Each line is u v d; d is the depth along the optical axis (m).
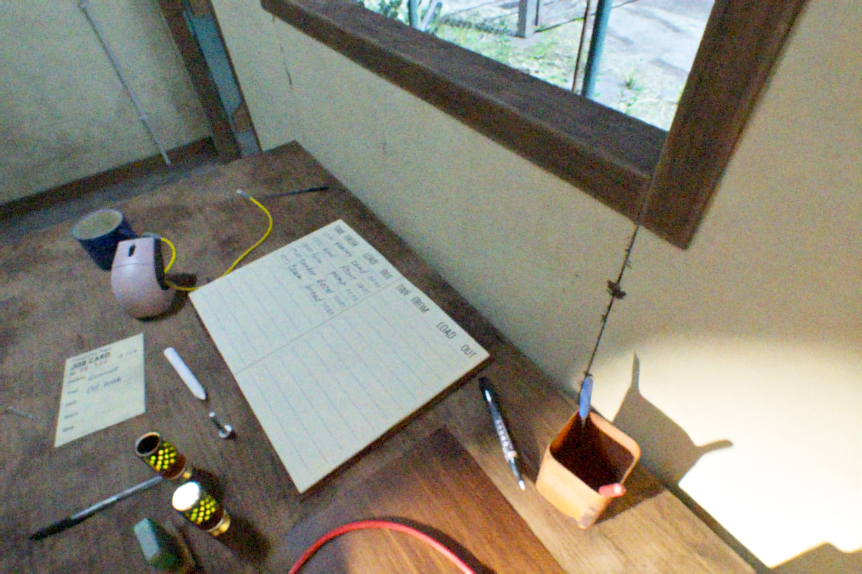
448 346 0.631
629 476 0.509
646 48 3.408
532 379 0.603
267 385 0.599
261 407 0.576
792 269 0.305
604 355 0.514
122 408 0.603
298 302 0.700
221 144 2.444
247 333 0.663
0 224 2.231
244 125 2.419
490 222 0.586
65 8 1.960
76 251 0.844
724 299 0.356
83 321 0.718
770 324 0.335
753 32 0.260
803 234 0.290
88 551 0.485
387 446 0.549
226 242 0.838
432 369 0.606
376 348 0.633
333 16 0.710
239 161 1.043
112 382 0.633
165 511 0.509
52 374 0.649
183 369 0.627
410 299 0.693
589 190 0.417
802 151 0.270
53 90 2.086
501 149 0.501
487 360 0.623
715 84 0.289
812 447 0.352
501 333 0.660
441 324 0.657
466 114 0.518
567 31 3.746
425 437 0.554
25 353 0.679
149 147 2.445
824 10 0.236
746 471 0.417
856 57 0.234
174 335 0.688
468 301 0.746
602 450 0.487
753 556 0.461
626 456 0.461
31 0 1.891
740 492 0.435
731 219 0.323
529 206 0.506
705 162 0.316
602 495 0.407
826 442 0.341
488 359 0.624
